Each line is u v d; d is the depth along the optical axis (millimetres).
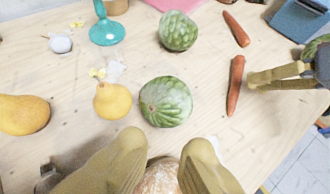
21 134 236
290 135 300
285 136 298
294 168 1081
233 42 429
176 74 359
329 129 1158
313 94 354
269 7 534
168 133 287
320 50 193
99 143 270
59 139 269
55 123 283
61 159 253
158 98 228
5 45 371
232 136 291
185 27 323
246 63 391
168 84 233
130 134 81
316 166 1097
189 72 364
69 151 260
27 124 233
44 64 350
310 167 1091
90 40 398
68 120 287
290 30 434
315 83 239
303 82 255
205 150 79
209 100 328
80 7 467
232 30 456
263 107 328
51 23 422
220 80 358
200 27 454
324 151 1156
